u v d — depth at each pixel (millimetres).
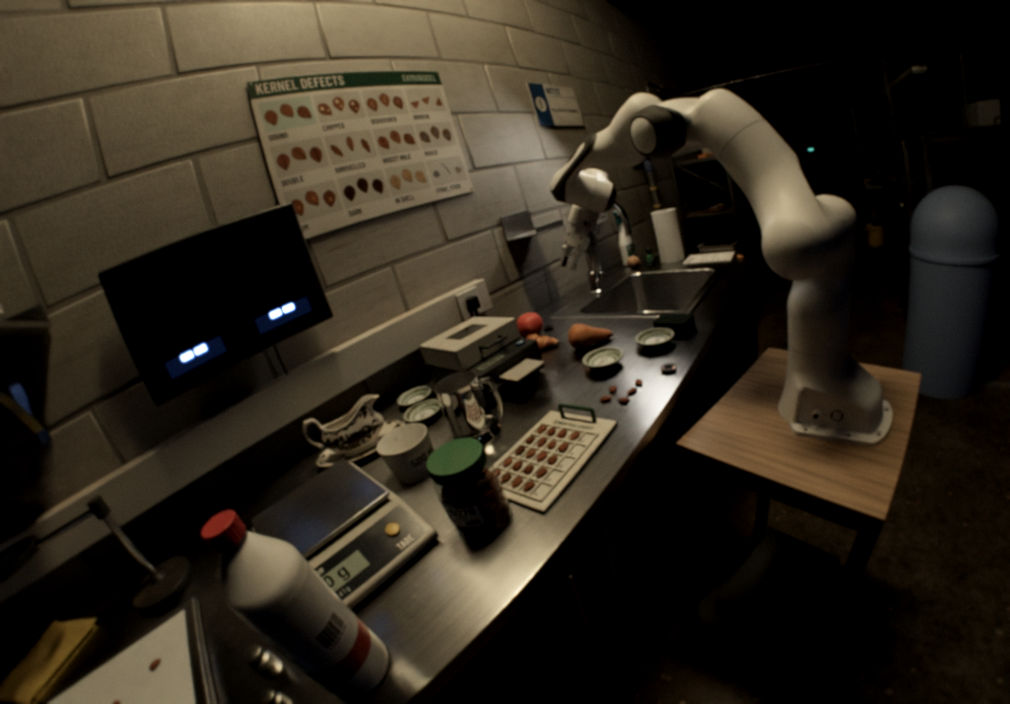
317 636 255
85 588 426
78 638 320
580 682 599
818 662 680
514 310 1375
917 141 1314
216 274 623
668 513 833
